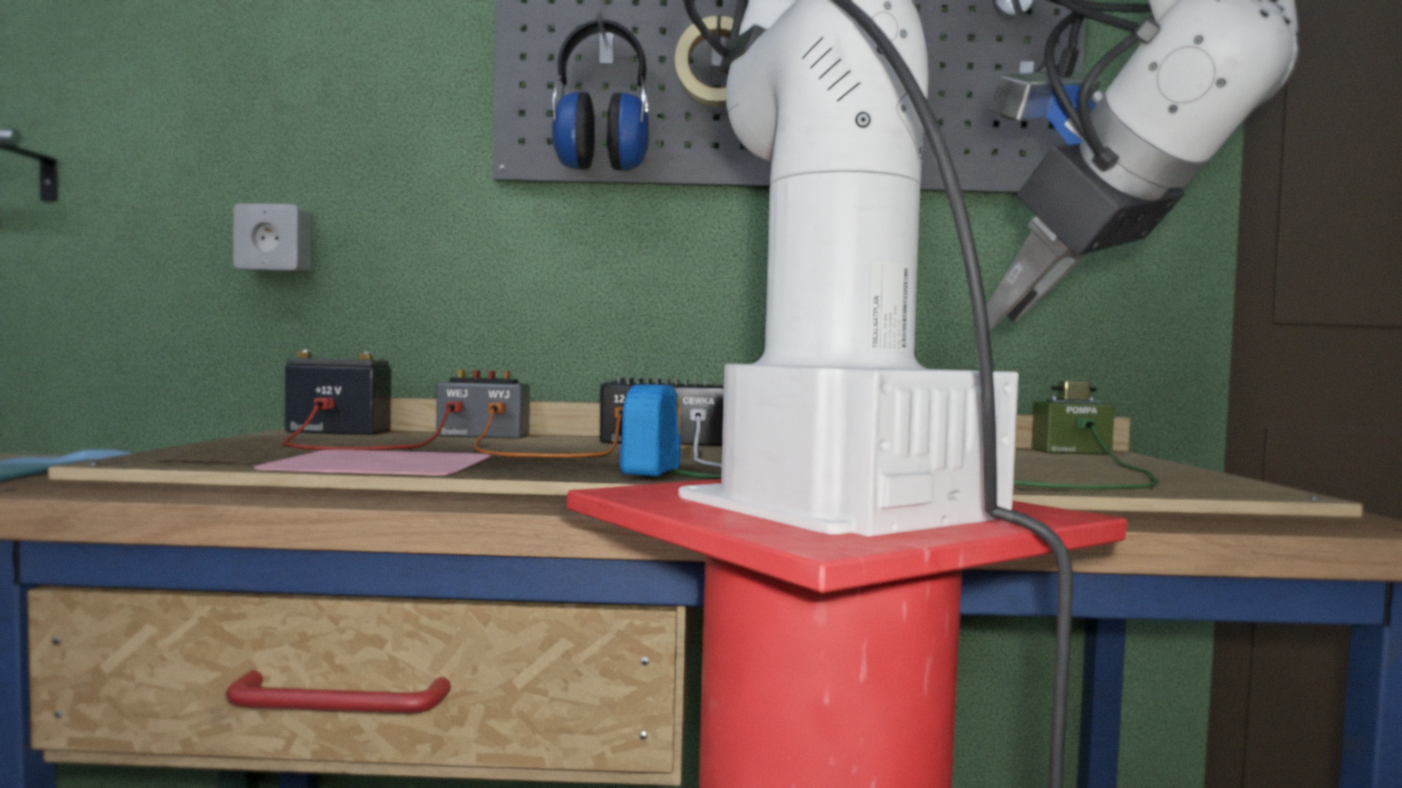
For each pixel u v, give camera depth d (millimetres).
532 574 708
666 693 712
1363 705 721
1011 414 465
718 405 1133
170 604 715
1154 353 1265
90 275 1283
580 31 1184
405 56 1259
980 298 374
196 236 1278
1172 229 1254
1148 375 1266
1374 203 1410
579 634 710
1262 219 1418
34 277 1285
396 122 1264
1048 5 1224
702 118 1241
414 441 1100
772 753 450
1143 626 1287
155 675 718
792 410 437
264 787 1322
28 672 730
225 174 1272
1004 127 1235
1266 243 1420
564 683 713
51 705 721
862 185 454
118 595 715
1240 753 1467
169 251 1280
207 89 1266
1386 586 698
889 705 442
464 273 1274
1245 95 518
